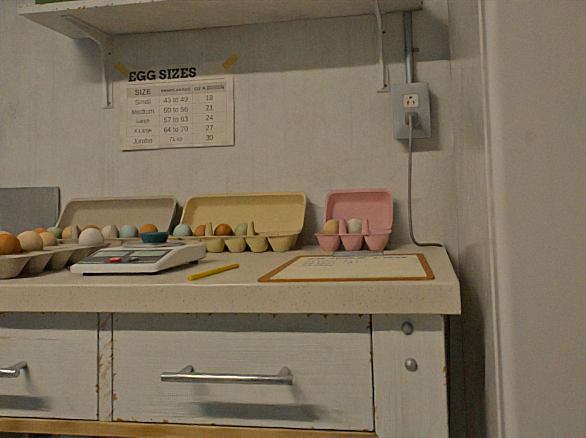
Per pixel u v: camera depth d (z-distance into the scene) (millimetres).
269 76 1345
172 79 1384
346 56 1317
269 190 1328
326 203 1259
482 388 752
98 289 736
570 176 525
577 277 519
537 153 532
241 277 762
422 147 1273
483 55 585
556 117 531
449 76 1273
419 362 680
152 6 1219
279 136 1332
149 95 1392
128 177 1391
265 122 1340
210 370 727
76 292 741
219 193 1325
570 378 514
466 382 1100
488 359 658
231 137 1346
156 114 1385
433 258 933
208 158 1358
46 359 767
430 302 663
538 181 530
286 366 710
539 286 524
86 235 1029
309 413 702
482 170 641
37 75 1452
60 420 759
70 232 1263
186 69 1380
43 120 1441
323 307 684
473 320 861
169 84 1385
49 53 1450
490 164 562
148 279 769
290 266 839
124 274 834
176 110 1377
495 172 542
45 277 824
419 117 1240
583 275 518
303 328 710
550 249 524
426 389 677
